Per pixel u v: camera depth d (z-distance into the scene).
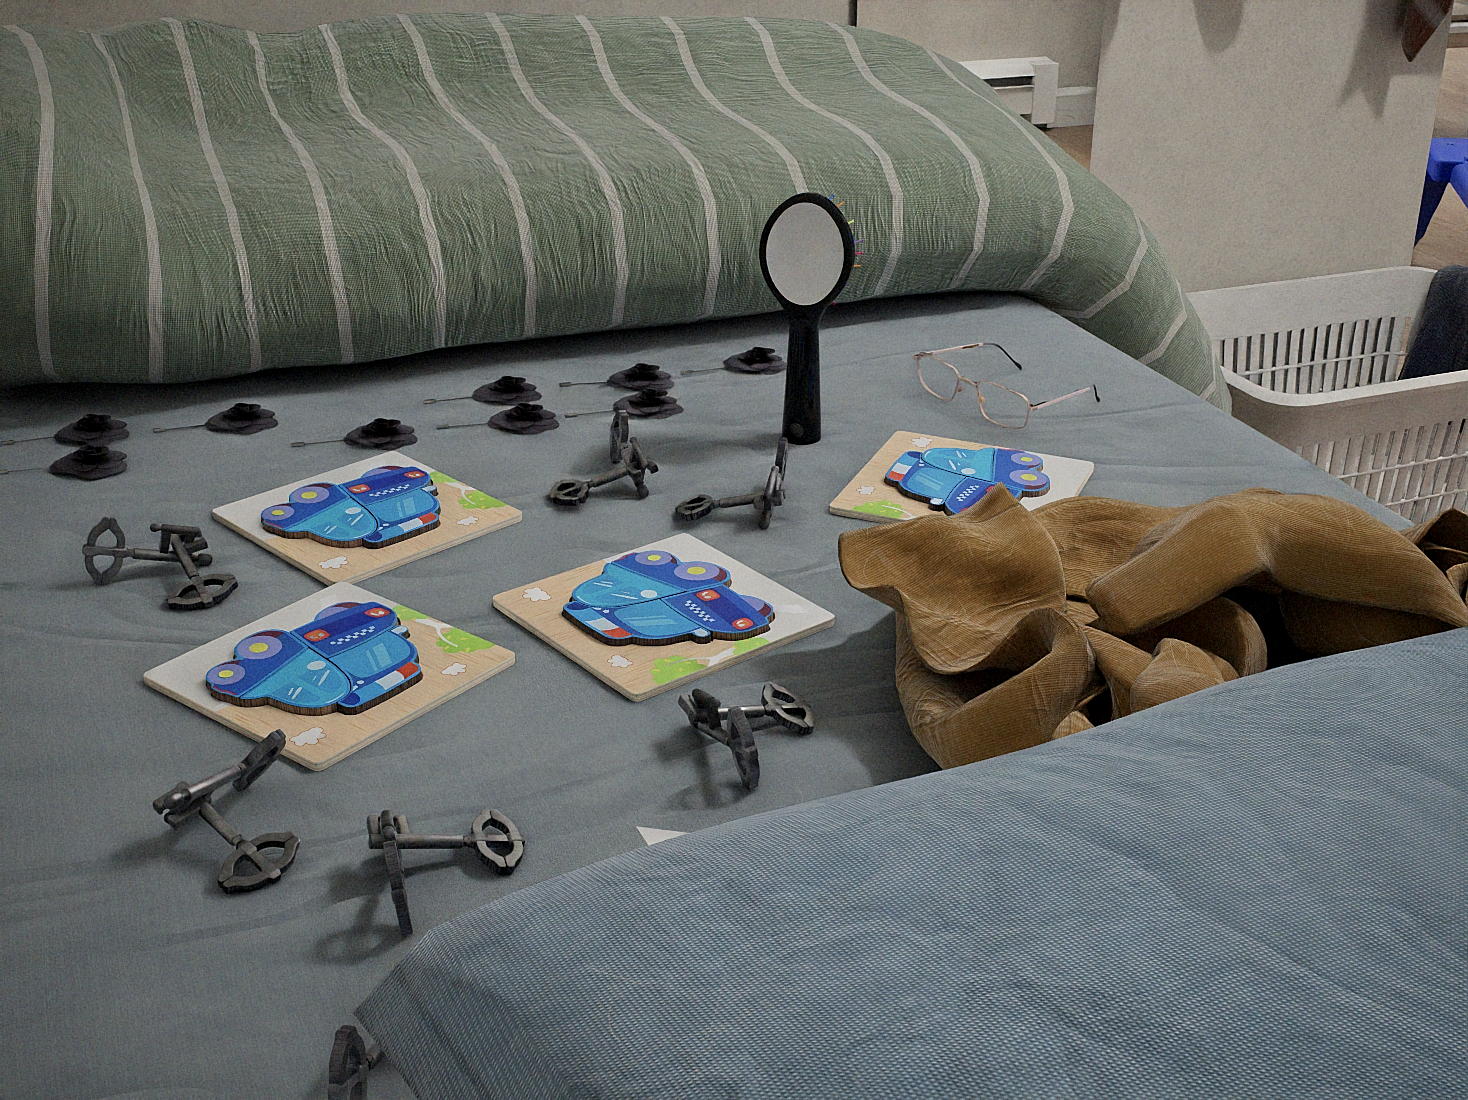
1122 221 1.654
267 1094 0.722
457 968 0.493
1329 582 0.949
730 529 1.207
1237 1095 0.382
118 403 1.402
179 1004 0.770
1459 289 2.555
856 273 1.560
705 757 0.953
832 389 1.444
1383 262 2.662
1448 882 0.451
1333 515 0.950
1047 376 1.476
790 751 0.959
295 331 1.402
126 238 1.326
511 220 1.458
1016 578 1.030
